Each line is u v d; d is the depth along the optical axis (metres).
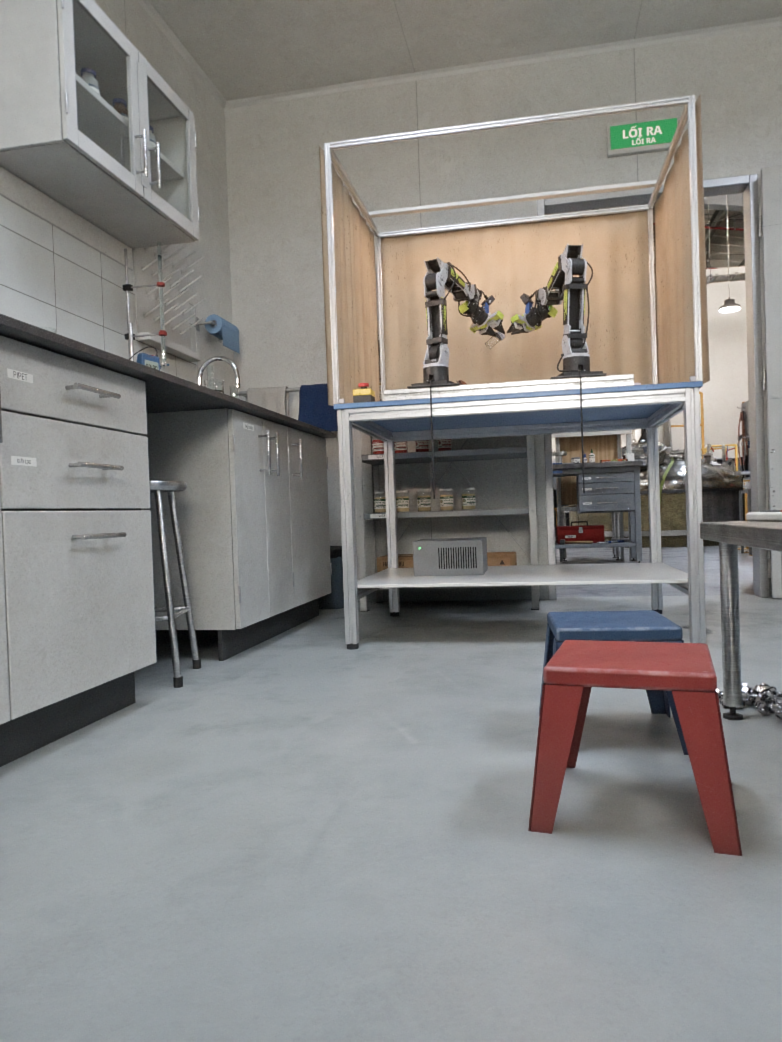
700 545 2.480
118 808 1.277
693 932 0.849
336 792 1.316
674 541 8.491
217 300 4.091
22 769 1.499
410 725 1.715
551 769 1.127
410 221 4.067
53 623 1.589
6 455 1.465
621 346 3.394
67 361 1.664
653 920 0.877
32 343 1.549
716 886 0.949
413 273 3.548
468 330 3.501
